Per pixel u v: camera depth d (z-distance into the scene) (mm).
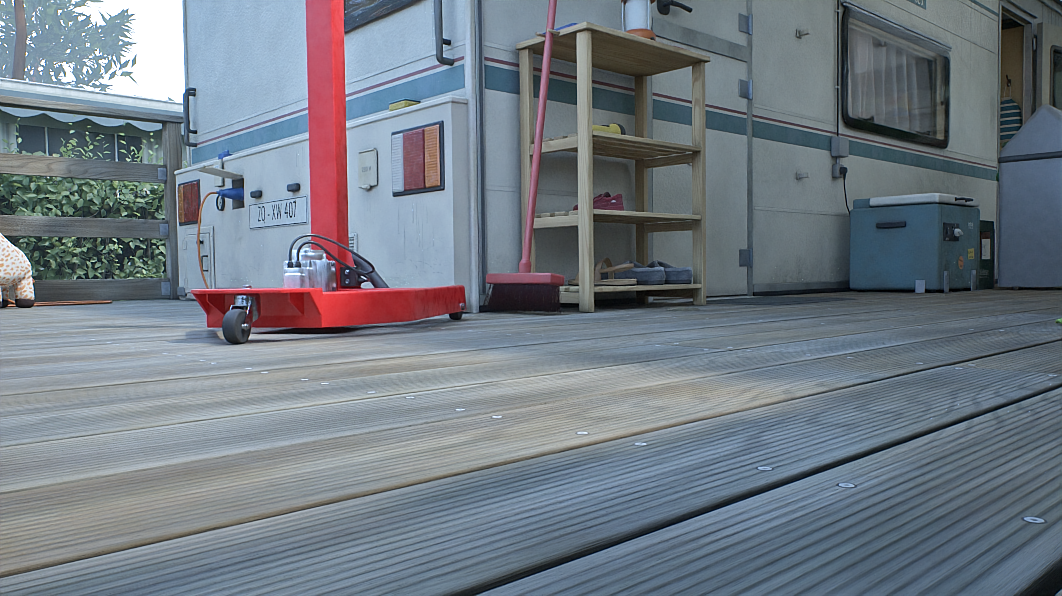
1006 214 3846
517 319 2026
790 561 335
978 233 3815
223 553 354
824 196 3768
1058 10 6009
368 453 545
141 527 392
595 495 437
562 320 1960
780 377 895
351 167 2736
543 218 2410
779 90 3487
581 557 357
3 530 390
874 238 3701
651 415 673
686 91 3044
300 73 3120
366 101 2781
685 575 321
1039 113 3735
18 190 4916
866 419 644
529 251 2274
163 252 5778
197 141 3903
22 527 394
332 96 1763
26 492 458
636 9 2648
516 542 363
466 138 2361
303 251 1692
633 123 2851
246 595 307
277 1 3238
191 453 554
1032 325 1603
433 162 2372
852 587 307
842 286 3891
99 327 1911
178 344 1426
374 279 1845
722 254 3223
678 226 2706
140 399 801
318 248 1784
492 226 2429
